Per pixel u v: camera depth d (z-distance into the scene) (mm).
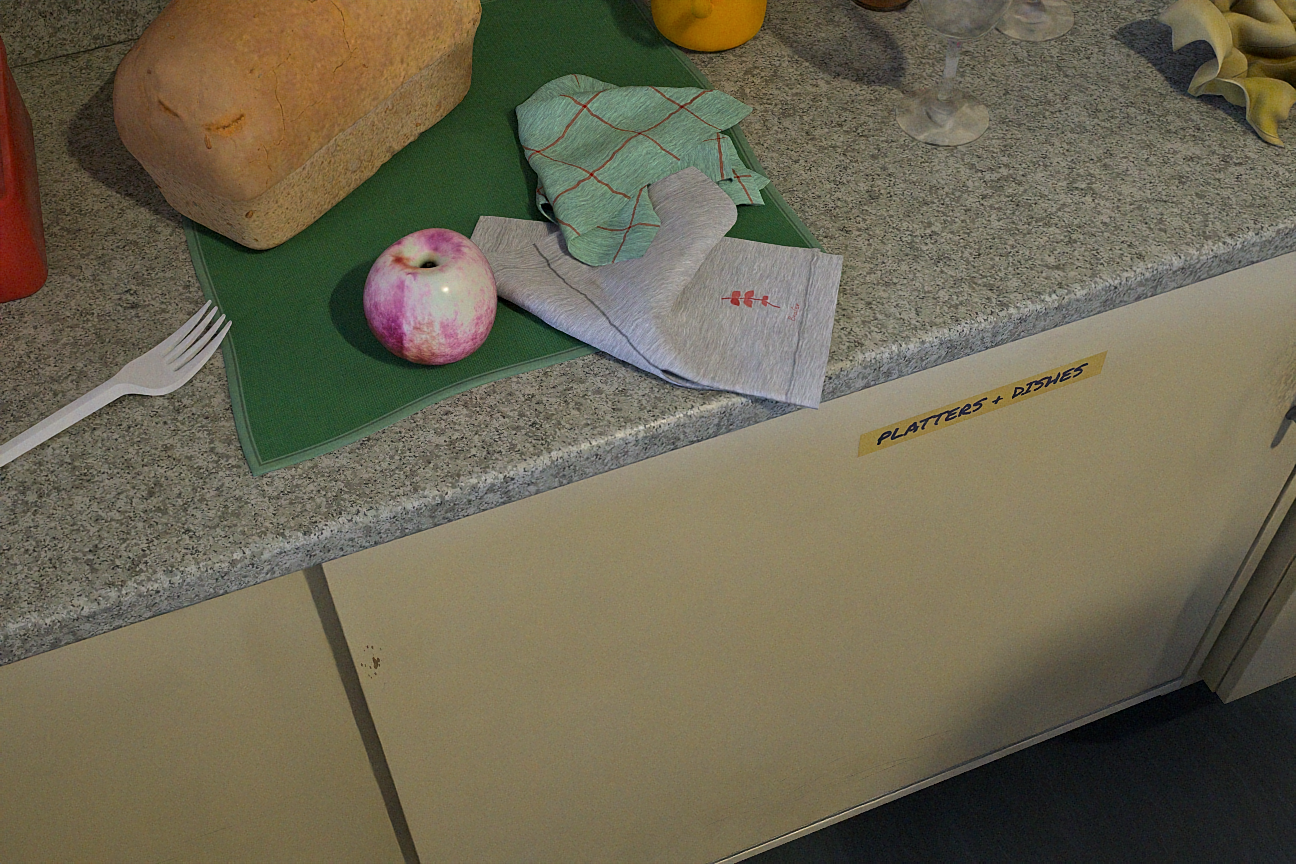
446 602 964
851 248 939
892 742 1437
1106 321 1021
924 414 1018
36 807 997
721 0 1026
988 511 1160
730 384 856
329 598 950
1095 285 918
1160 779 1670
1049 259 930
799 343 876
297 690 1013
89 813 1027
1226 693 1605
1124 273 923
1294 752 1690
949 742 1496
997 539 1202
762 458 982
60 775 980
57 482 823
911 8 1105
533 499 917
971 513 1152
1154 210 959
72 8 1050
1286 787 1662
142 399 862
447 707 1063
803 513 1054
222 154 855
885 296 911
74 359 883
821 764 1409
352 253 938
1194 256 935
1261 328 1112
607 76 1053
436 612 968
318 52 871
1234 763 1682
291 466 829
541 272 909
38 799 991
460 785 1159
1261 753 1689
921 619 1258
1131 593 1392
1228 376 1148
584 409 854
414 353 845
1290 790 1660
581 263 917
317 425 846
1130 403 1120
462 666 1030
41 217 950
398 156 998
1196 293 1039
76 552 792
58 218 964
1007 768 1680
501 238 940
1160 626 1483
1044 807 1649
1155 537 1319
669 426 852
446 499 822
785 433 970
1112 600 1387
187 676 953
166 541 797
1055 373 1045
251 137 855
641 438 849
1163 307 1036
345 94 897
